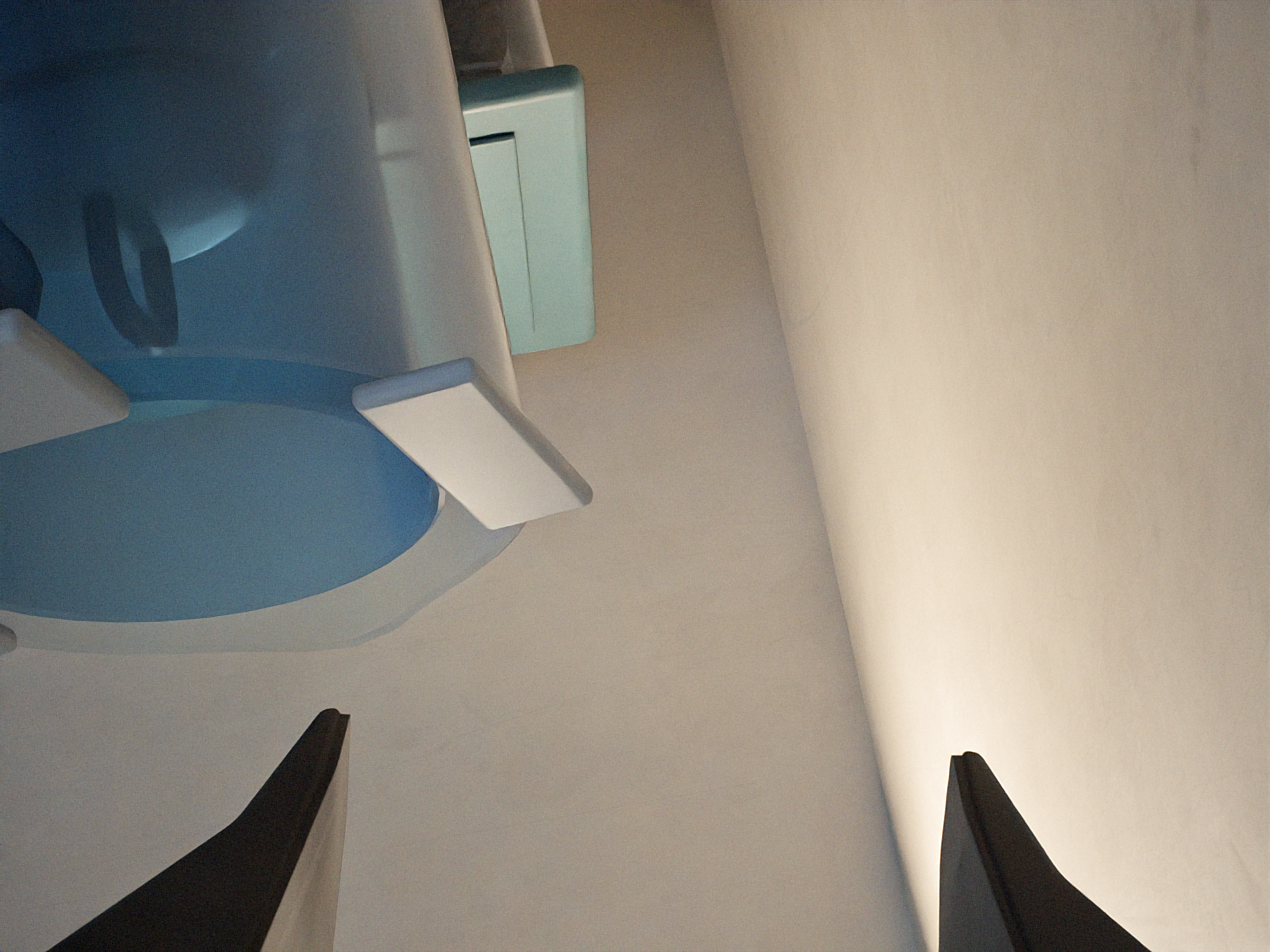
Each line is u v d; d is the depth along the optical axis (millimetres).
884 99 1133
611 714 1387
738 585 1410
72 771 1367
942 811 1249
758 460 1429
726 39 1474
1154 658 886
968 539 1114
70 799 1363
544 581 1405
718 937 1358
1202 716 845
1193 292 790
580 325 1345
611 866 1366
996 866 278
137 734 1373
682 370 1441
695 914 1361
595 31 1494
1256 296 739
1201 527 817
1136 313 846
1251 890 824
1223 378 776
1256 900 821
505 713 1385
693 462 1427
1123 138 830
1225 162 745
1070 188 893
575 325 1344
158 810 1363
